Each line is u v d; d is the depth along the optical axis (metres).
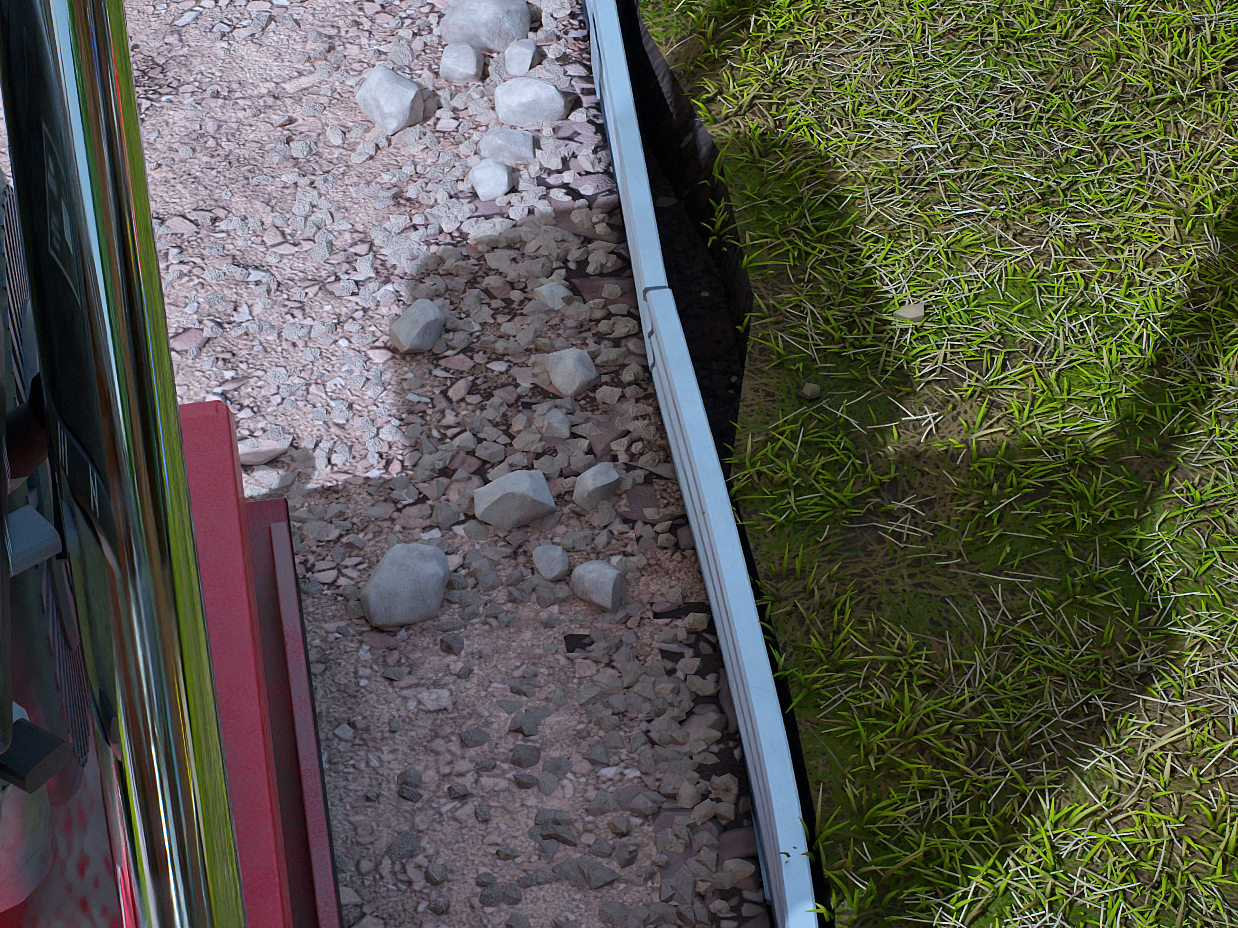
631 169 1.471
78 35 0.684
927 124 1.498
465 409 1.435
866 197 1.449
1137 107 1.502
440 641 1.314
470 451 1.414
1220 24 1.558
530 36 1.673
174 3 1.723
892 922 1.111
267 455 1.415
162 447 0.711
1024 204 1.447
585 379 1.435
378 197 1.564
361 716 1.282
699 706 1.280
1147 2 1.579
